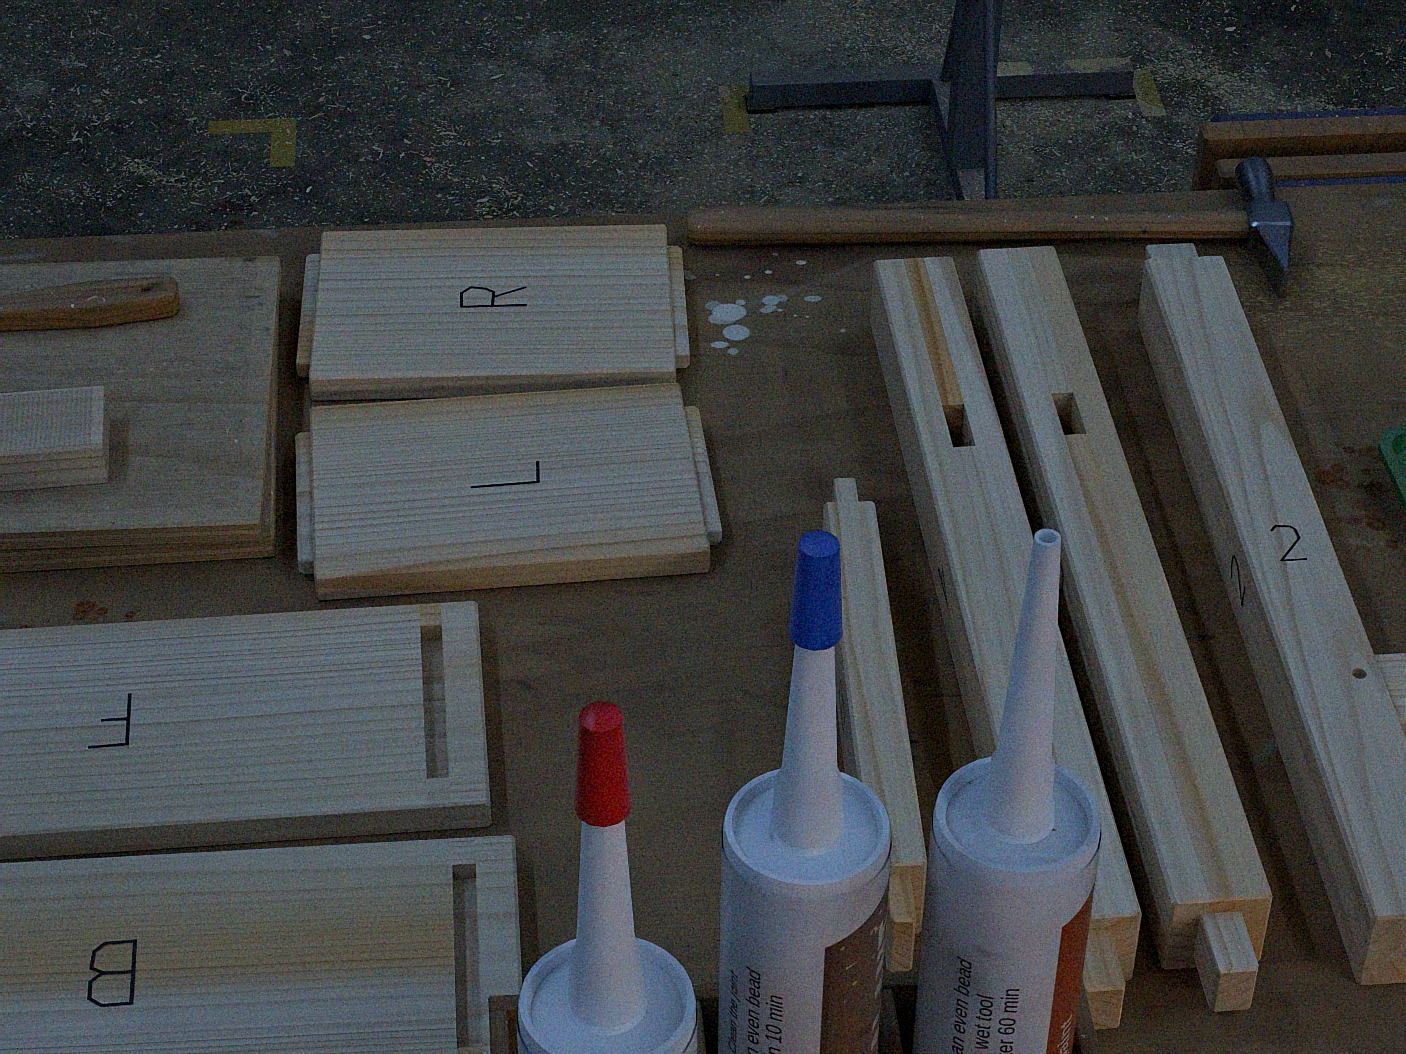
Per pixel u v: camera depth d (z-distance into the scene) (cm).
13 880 111.5
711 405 136.8
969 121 287.3
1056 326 135.3
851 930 85.4
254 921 110.0
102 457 126.9
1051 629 80.8
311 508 129.0
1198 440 130.6
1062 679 117.1
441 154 298.8
